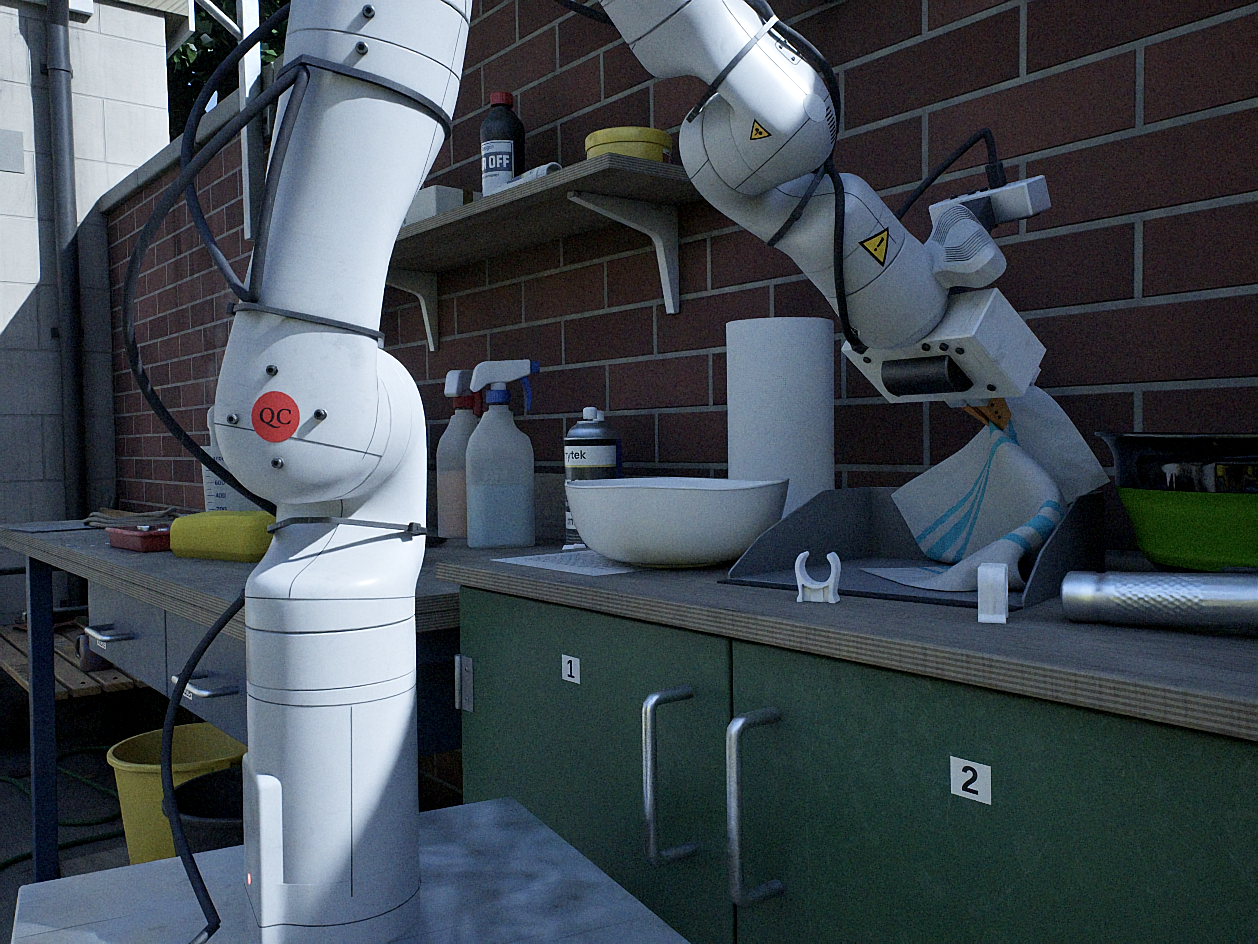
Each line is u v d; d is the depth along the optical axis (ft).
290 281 1.808
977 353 2.423
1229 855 1.553
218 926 1.927
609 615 2.700
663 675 2.536
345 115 1.790
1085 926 1.727
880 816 2.041
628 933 1.949
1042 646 1.846
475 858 2.309
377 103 1.798
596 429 4.220
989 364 2.435
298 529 2.056
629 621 2.633
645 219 4.637
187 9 13.246
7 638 11.021
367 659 1.898
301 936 1.881
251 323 1.828
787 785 2.230
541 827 2.484
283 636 1.871
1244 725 1.483
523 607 3.012
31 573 7.150
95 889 2.198
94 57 12.683
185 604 3.866
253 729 1.923
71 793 10.502
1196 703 1.531
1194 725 1.535
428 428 6.656
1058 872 1.760
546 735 2.939
